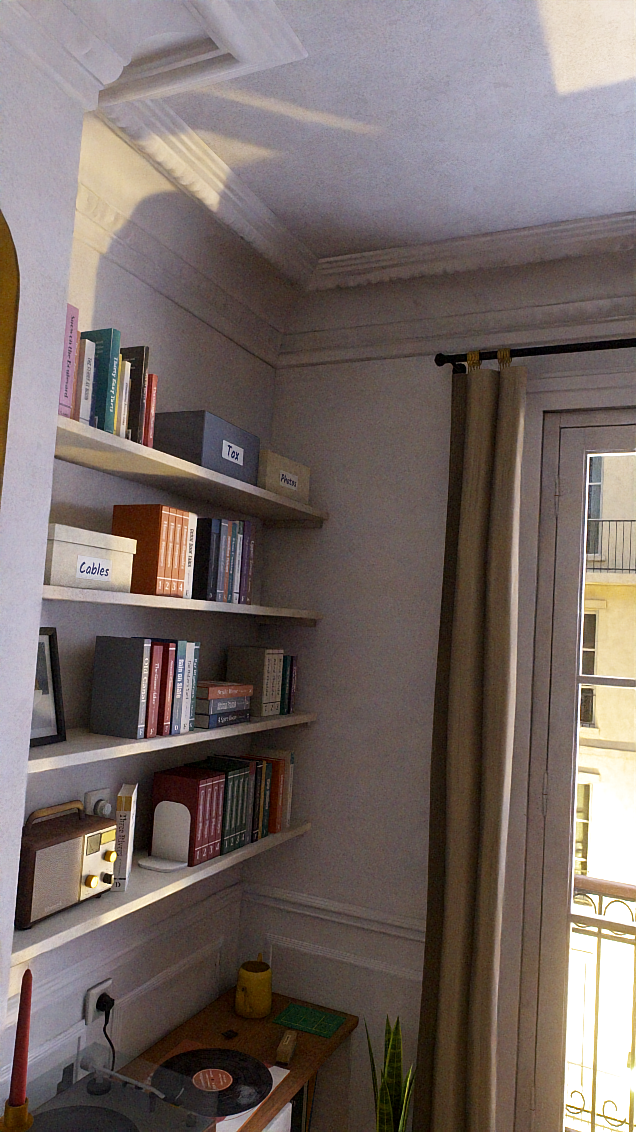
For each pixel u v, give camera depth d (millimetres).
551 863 2260
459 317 2448
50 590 1501
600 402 2282
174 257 2152
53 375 1342
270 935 2564
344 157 1872
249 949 2598
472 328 2442
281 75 1605
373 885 2441
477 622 2262
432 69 1562
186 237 2165
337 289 2542
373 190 2006
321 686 2575
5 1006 1281
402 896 2400
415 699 2439
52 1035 1868
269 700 2382
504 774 2175
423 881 2377
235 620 2559
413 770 2421
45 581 1544
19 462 1280
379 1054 2380
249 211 2101
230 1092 1953
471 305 2425
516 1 1382
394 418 2553
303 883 2539
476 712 2243
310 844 2541
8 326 1200
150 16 1410
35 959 1814
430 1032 2212
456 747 2232
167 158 1836
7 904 1279
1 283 1194
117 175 1898
